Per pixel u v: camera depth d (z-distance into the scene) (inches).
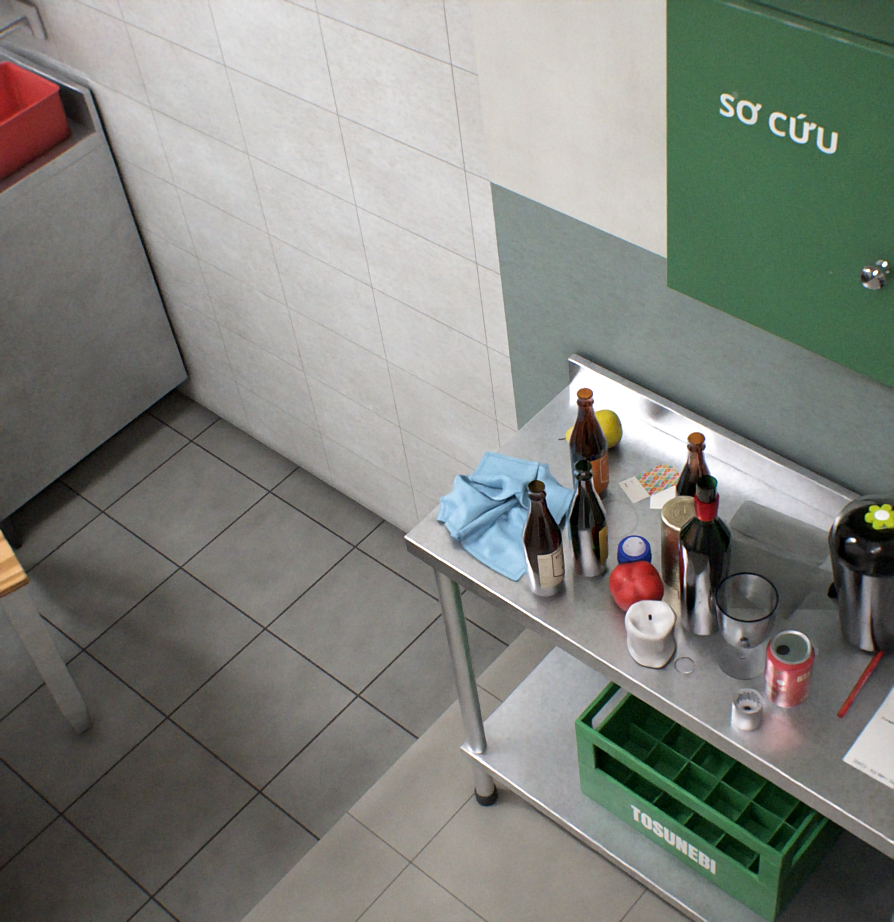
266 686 125.74
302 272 117.84
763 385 87.22
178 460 145.69
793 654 77.29
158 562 136.77
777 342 83.96
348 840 114.79
